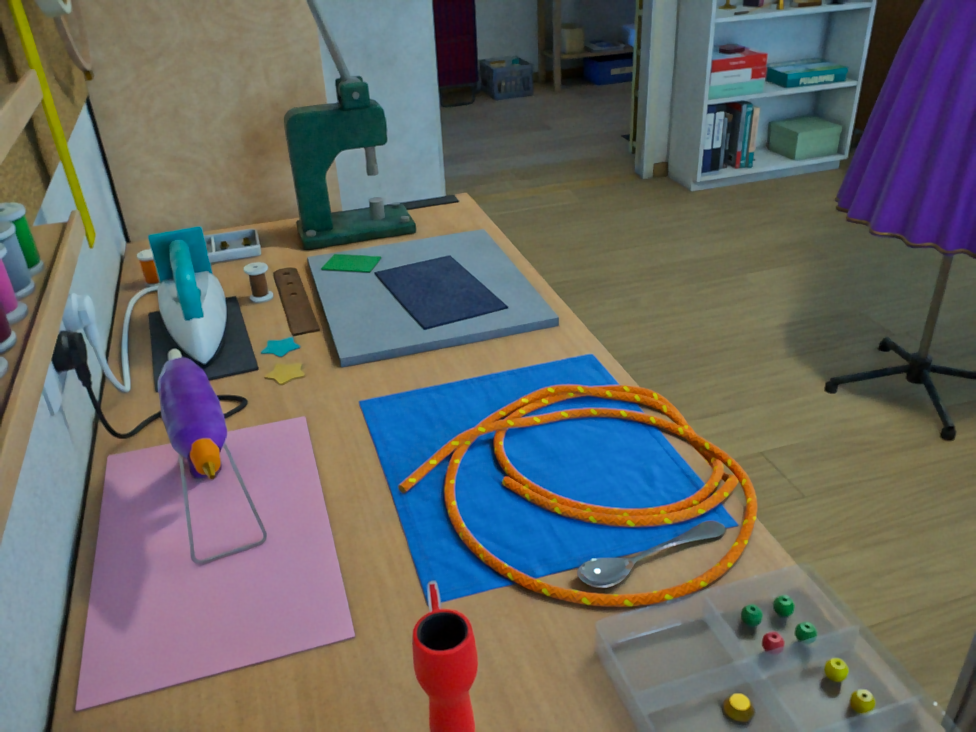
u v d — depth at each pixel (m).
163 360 0.959
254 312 1.062
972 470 2.096
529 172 4.218
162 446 0.819
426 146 3.571
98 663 0.596
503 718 0.546
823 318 2.796
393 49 3.316
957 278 3.003
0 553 0.551
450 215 1.321
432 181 3.658
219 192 1.338
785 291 2.976
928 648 1.643
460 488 0.745
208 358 0.942
